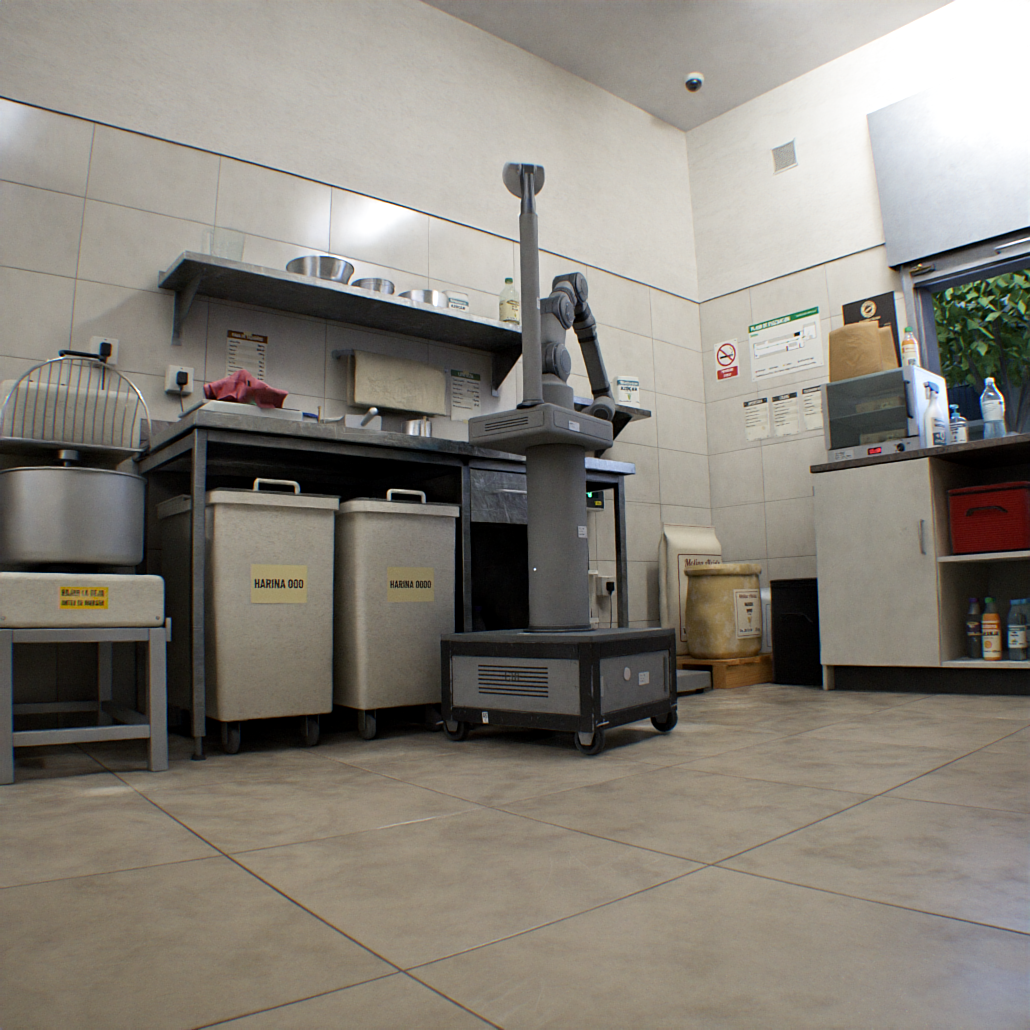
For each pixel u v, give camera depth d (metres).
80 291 2.457
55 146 2.427
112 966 0.796
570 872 1.146
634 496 4.000
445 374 3.355
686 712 2.773
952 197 3.320
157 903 0.990
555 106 3.926
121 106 2.565
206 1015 0.704
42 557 1.749
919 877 1.023
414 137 3.354
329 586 2.256
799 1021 0.678
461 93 3.544
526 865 1.184
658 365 4.218
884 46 3.634
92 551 1.797
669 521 4.148
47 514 1.756
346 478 2.956
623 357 4.052
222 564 2.069
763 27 3.626
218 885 1.073
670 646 2.377
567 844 1.287
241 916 0.962
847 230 3.791
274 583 2.151
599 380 2.816
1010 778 1.516
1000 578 3.168
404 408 3.108
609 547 3.856
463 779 1.800
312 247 3.015
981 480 3.253
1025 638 2.682
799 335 3.996
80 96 2.476
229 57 2.835
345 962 0.838
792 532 3.981
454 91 3.519
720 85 4.119
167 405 2.618
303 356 2.955
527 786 1.720
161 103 2.658
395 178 3.273
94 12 2.518
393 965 0.836
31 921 0.901
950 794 1.440
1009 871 1.008
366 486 3.007
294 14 3.026
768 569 4.076
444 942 0.898
